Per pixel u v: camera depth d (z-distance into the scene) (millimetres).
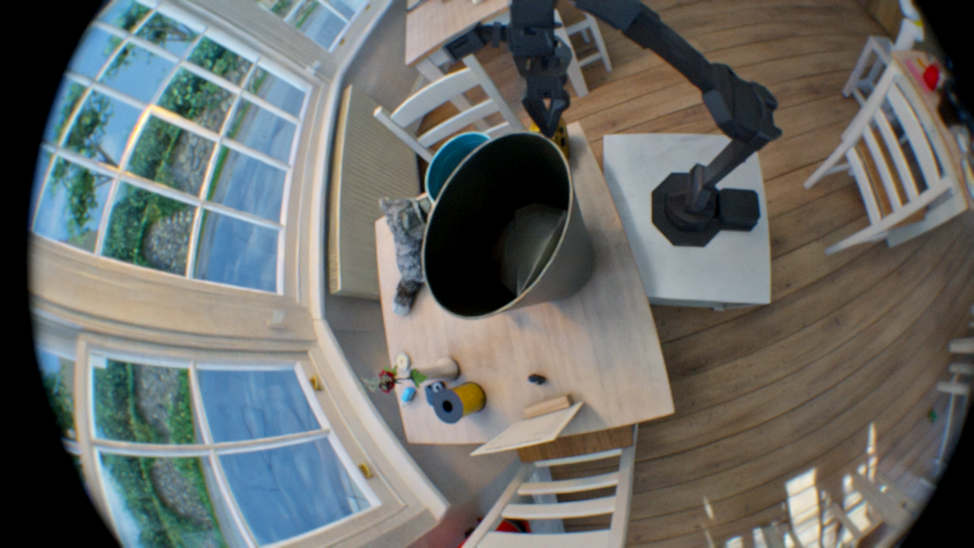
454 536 608
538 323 641
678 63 254
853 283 758
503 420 629
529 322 650
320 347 900
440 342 736
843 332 753
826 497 529
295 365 781
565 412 514
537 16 228
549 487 695
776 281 975
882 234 591
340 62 1355
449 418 575
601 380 562
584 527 1088
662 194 716
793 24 949
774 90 1045
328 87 1315
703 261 652
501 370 655
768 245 578
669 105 1314
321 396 748
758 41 1092
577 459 820
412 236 640
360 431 726
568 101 296
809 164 939
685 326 1133
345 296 1142
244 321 682
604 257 607
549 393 600
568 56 272
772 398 880
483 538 508
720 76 261
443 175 673
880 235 598
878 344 610
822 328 821
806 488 633
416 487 645
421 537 521
